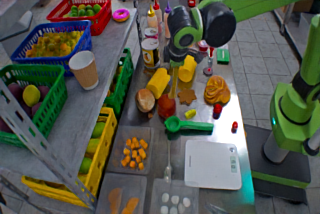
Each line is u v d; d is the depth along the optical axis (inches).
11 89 24.59
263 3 21.93
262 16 122.18
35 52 32.29
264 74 87.59
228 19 19.15
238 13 21.91
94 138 43.41
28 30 75.33
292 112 38.24
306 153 35.16
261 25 115.00
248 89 82.06
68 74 32.01
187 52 22.90
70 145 24.02
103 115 46.74
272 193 49.52
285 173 49.28
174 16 19.46
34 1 14.81
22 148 23.73
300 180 47.72
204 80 40.85
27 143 15.38
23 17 75.35
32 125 15.21
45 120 23.97
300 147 37.50
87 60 30.23
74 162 22.54
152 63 43.15
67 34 35.52
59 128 25.71
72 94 29.71
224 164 28.47
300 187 49.41
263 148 53.52
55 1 153.48
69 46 33.40
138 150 30.35
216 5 19.26
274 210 51.96
